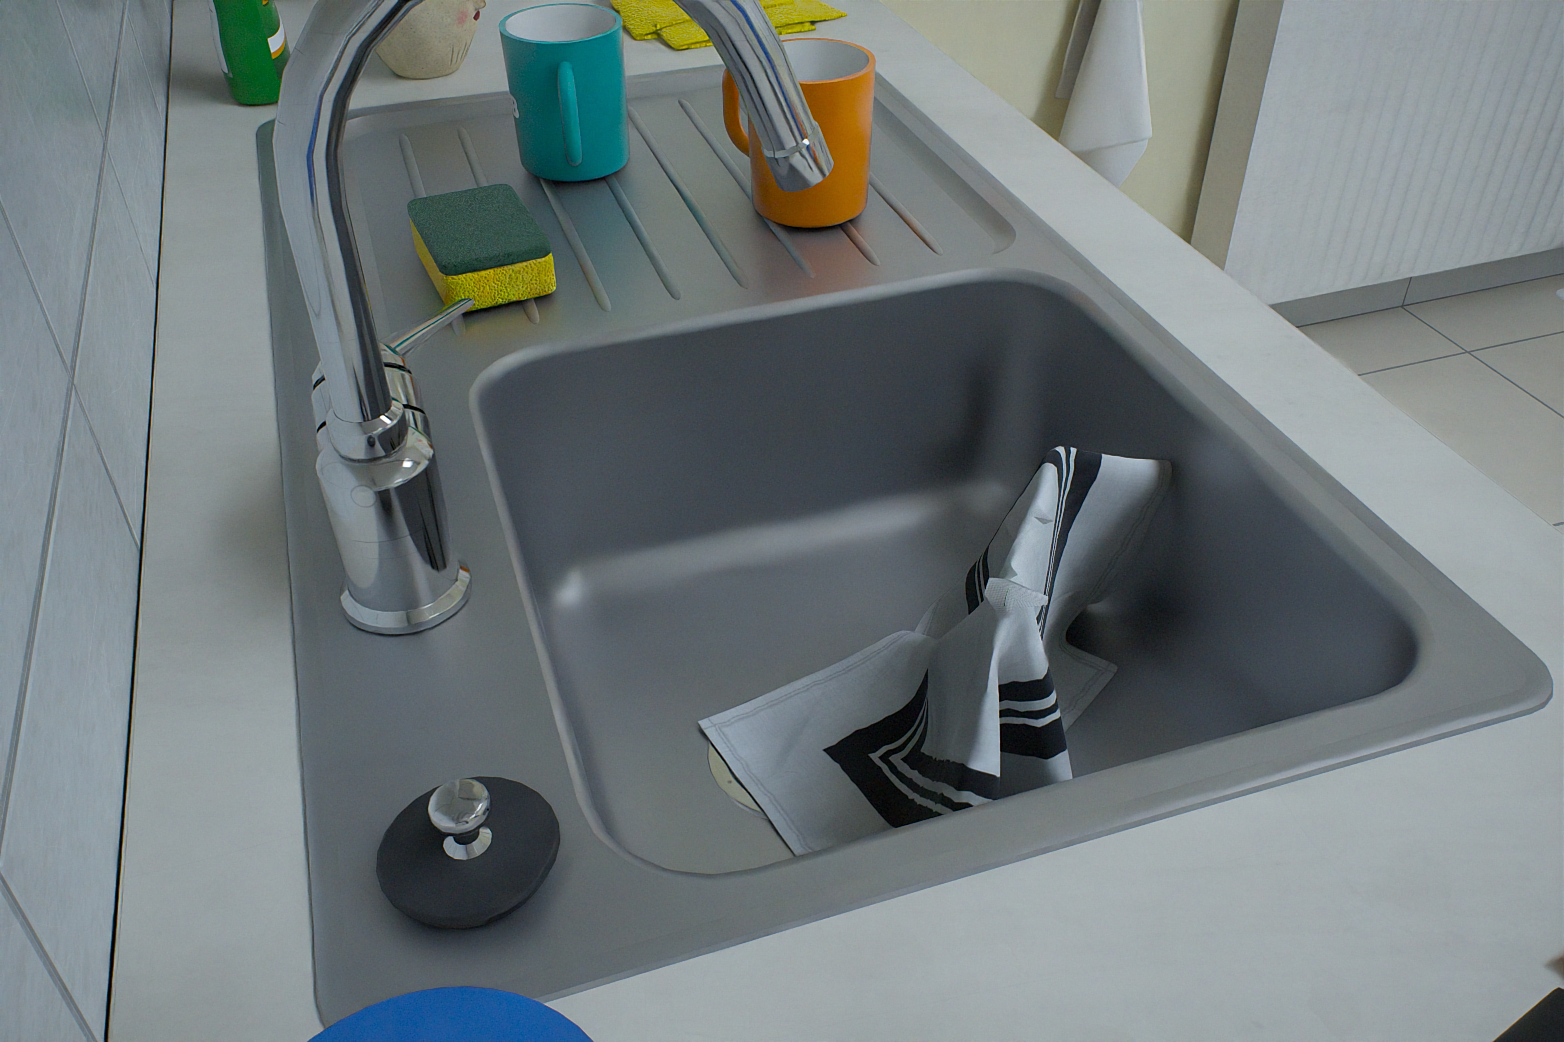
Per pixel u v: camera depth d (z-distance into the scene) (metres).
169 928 0.441
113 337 0.637
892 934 0.435
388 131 0.987
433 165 0.938
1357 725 0.503
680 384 0.766
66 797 0.422
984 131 0.962
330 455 0.514
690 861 0.651
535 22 0.904
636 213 0.875
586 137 0.886
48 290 0.535
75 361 0.553
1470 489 0.621
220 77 1.058
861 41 1.116
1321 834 0.466
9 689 0.391
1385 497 0.617
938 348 0.811
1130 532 0.714
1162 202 2.244
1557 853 0.460
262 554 0.592
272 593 0.571
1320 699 0.619
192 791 0.486
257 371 0.713
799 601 0.800
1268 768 0.486
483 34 1.136
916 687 0.735
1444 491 0.620
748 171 0.926
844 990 0.419
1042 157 0.925
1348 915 0.440
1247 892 0.447
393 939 0.434
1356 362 2.406
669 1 1.172
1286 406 0.677
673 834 0.663
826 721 0.724
